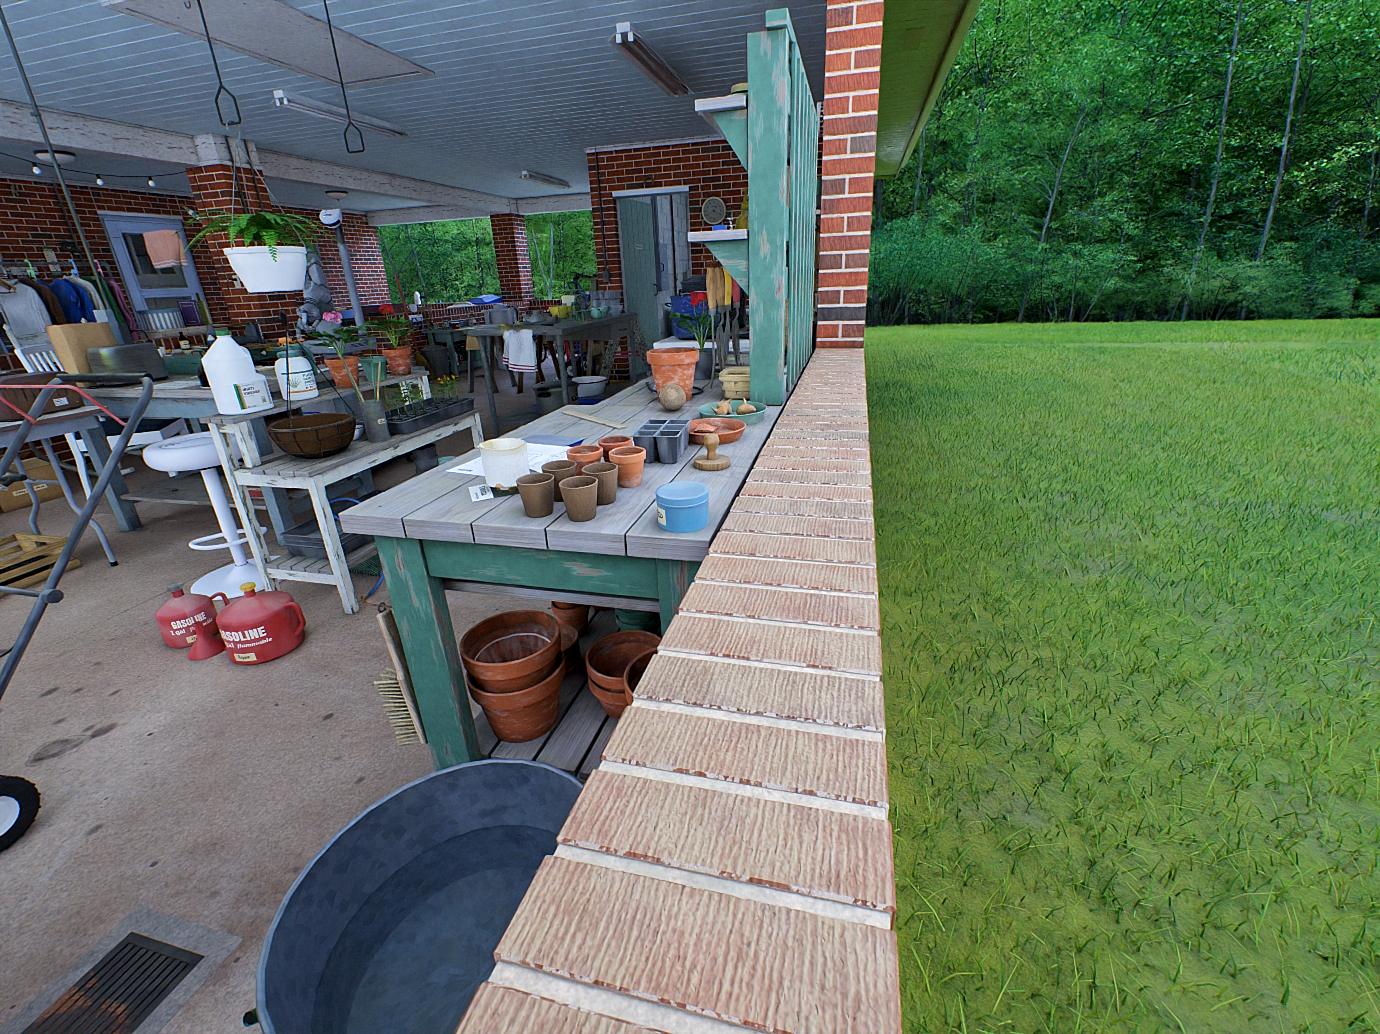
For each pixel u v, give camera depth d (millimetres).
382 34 3323
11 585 2598
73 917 1220
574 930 314
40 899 1259
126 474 4322
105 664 2072
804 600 621
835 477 984
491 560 966
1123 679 2022
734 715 468
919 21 3459
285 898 803
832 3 2147
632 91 4563
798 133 1535
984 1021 1112
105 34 3134
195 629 2086
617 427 1421
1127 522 3175
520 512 934
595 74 4145
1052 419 5398
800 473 1010
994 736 1747
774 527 800
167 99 4224
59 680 1993
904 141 6804
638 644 1366
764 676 507
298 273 2125
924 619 2404
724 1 3107
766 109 1352
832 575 670
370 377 2782
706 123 5634
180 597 2153
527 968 301
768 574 678
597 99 4730
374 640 2153
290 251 2067
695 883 340
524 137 5874
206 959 1134
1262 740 1738
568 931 314
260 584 2568
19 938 1181
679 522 831
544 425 1489
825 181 2360
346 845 905
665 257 8319
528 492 888
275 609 2044
